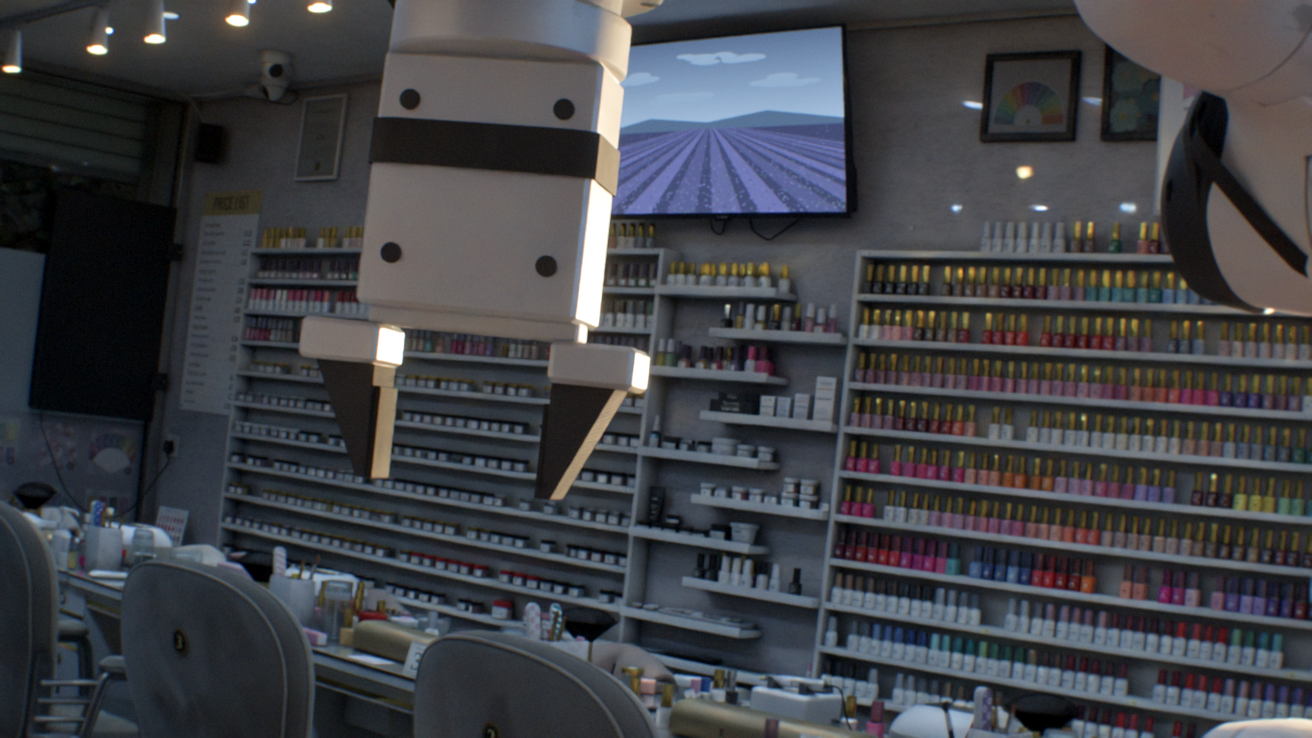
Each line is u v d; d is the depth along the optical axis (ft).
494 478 18.454
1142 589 13.064
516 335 1.661
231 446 21.548
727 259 16.603
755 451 16.122
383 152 1.648
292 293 21.008
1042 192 14.320
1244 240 2.612
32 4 18.051
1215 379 12.851
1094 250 13.734
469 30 1.587
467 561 18.608
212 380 22.330
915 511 14.631
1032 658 13.676
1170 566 13.132
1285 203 2.527
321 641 11.985
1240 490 12.605
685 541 16.138
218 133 22.531
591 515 17.198
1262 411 12.503
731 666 15.834
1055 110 14.270
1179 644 12.784
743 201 16.108
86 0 17.565
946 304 14.708
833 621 15.061
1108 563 13.513
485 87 1.643
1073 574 13.505
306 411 20.458
